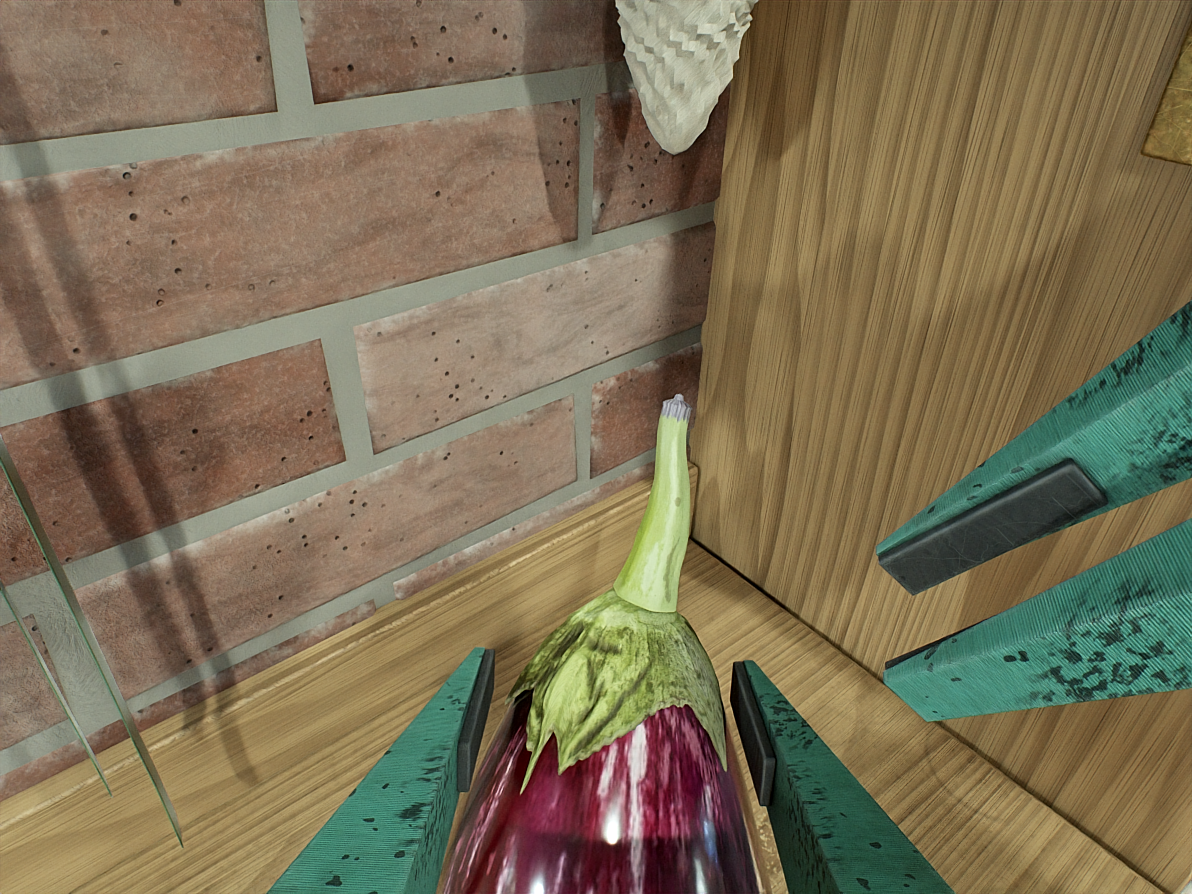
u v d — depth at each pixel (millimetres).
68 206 250
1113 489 114
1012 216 323
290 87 278
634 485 509
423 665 439
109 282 267
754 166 414
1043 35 292
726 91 407
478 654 157
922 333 372
